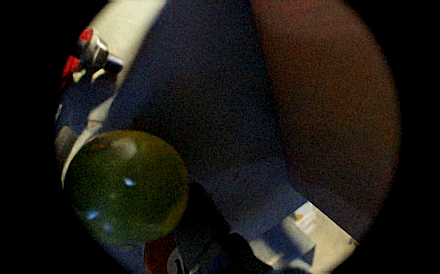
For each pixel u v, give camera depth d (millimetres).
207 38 95
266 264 69
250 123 128
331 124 85
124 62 81
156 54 86
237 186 145
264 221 183
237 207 155
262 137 138
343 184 96
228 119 119
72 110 76
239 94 116
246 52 107
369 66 53
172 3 80
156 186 56
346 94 68
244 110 122
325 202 124
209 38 95
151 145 65
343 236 1339
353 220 98
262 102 126
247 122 127
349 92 67
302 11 66
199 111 108
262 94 124
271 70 111
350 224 103
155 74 90
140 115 94
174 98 99
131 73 84
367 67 54
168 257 105
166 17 82
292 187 182
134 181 51
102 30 71
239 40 103
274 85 116
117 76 82
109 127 88
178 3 81
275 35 90
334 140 88
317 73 78
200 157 120
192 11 86
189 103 103
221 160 128
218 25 94
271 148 147
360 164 77
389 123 54
